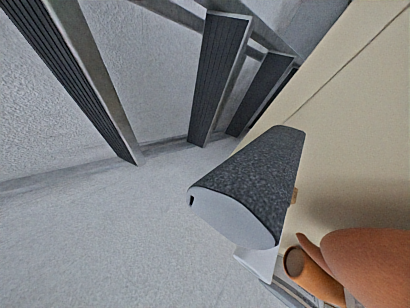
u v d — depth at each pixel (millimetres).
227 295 212
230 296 212
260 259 121
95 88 132
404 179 61
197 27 195
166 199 331
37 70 174
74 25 95
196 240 269
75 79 131
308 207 110
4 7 97
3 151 210
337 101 58
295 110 71
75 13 92
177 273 221
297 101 68
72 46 101
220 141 668
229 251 265
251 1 322
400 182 63
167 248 247
